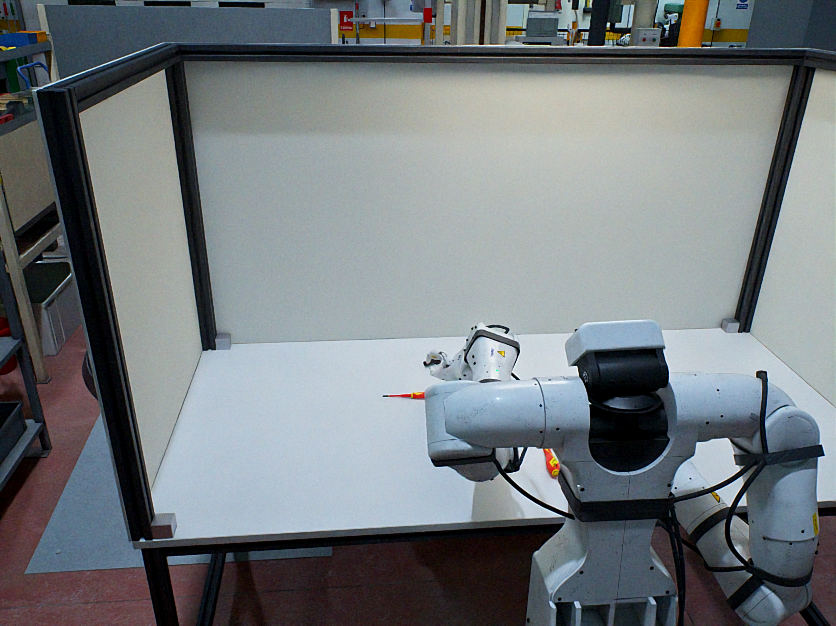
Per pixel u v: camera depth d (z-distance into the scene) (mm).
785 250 2045
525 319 2181
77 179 1060
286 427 1726
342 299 2087
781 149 1986
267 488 1520
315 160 1900
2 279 2521
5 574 2265
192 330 1947
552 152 1958
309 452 1637
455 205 1996
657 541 2449
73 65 3860
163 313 1650
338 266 2040
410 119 1878
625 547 1022
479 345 1443
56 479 2693
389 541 1451
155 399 1563
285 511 1455
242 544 1425
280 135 1862
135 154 1466
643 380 966
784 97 1957
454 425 962
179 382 1784
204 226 1948
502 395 956
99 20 3777
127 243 1396
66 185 1063
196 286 1980
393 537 1451
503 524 1450
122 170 1378
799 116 1944
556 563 1063
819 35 5831
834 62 1774
